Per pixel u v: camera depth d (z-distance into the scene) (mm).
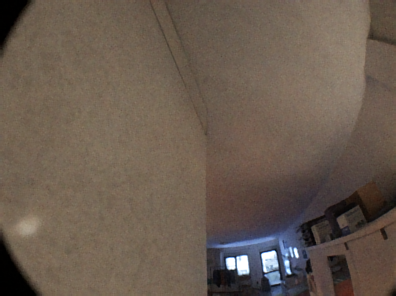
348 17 259
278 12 343
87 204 57
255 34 422
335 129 765
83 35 57
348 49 384
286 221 2506
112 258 55
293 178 1158
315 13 308
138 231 92
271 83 570
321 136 807
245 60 501
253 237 3640
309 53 451
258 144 831
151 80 183
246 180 1106
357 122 697
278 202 1548
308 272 994
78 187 55
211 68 524
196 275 141
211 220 1864
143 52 165
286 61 493
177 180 197
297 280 1884
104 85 91
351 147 823
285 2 305
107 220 68
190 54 477
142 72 159
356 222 368
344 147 912
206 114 596
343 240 402
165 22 283
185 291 101
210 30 413
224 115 686
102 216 65
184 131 282
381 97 396
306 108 658
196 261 160
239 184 1144
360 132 682
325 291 393
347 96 580
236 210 1598
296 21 358
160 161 166
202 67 519
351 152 830
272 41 437
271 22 379
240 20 384
